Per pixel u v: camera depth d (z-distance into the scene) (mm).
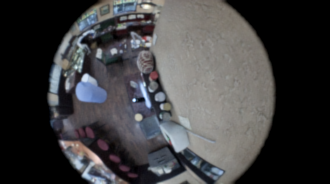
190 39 213
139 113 1079
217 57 153
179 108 541
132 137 1674
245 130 77
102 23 821
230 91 148
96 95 1083
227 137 162
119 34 1599
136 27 2021
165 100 752
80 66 821
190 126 457
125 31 1570
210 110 259
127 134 1645
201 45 186
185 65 323
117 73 1808
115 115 1631
